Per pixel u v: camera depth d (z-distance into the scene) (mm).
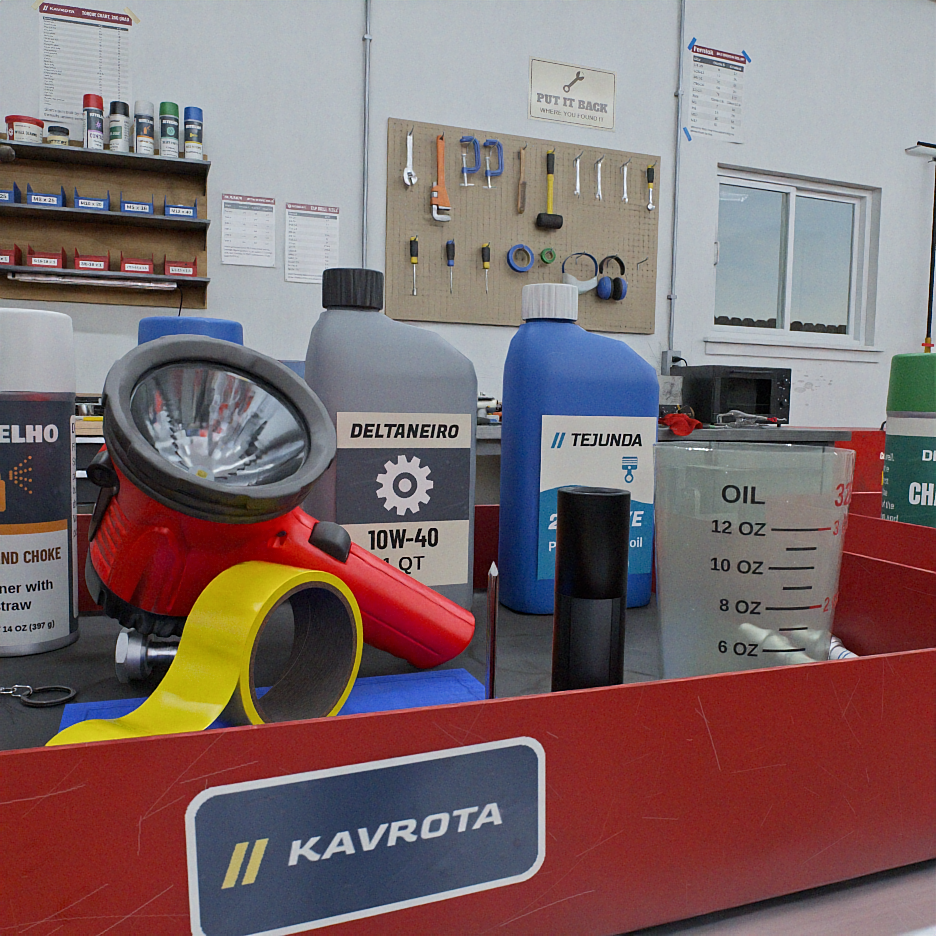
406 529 563
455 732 239
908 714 302
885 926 278
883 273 4308
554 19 3565
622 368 612
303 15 3205
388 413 551
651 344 3858
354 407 542
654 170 3765
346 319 545
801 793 287
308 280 3290
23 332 474
